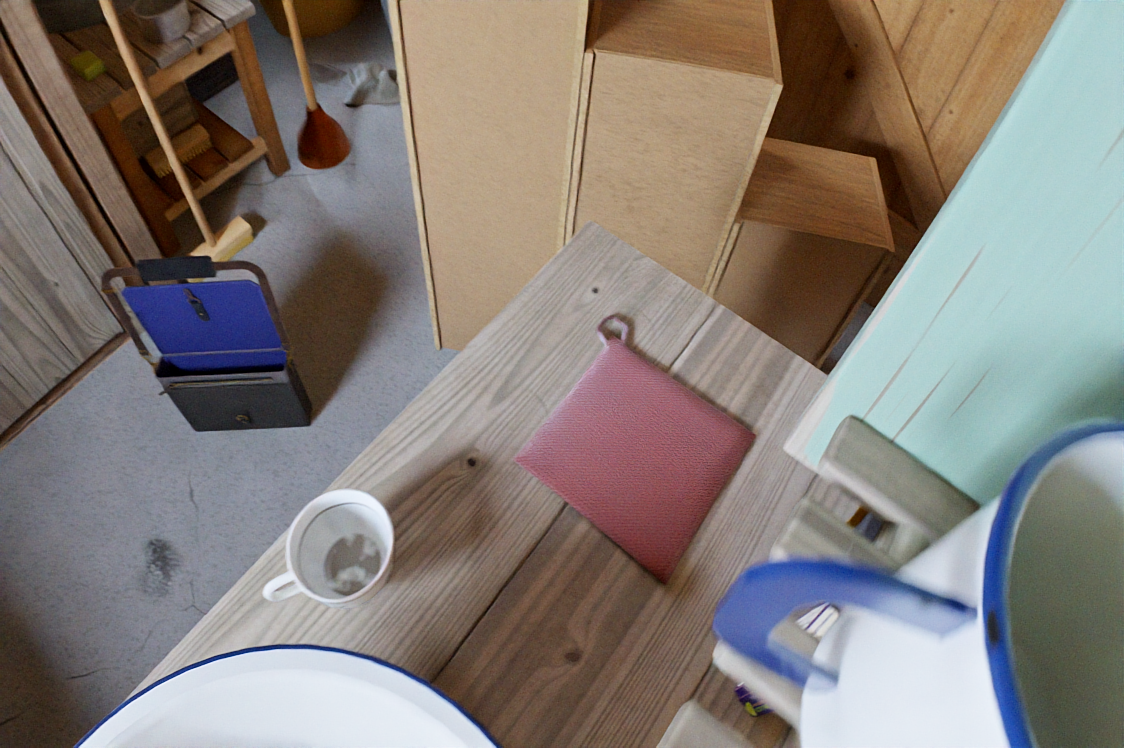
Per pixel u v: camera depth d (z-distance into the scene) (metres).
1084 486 0.120
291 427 1.502
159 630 1.257
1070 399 0.150
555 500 0.580
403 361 1.608
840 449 0.198
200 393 1.366
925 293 0.163
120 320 1.210
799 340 1.360
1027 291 0.143
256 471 1.445
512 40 0.955
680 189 1.113
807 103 1.489
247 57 1.636
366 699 0.398
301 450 1.475
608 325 0.683
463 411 0.625
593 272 0.720
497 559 0.551
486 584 0.540
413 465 0.594
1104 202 0.119
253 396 1.390
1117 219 0.119
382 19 2.397
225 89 2.166
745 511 0.579
